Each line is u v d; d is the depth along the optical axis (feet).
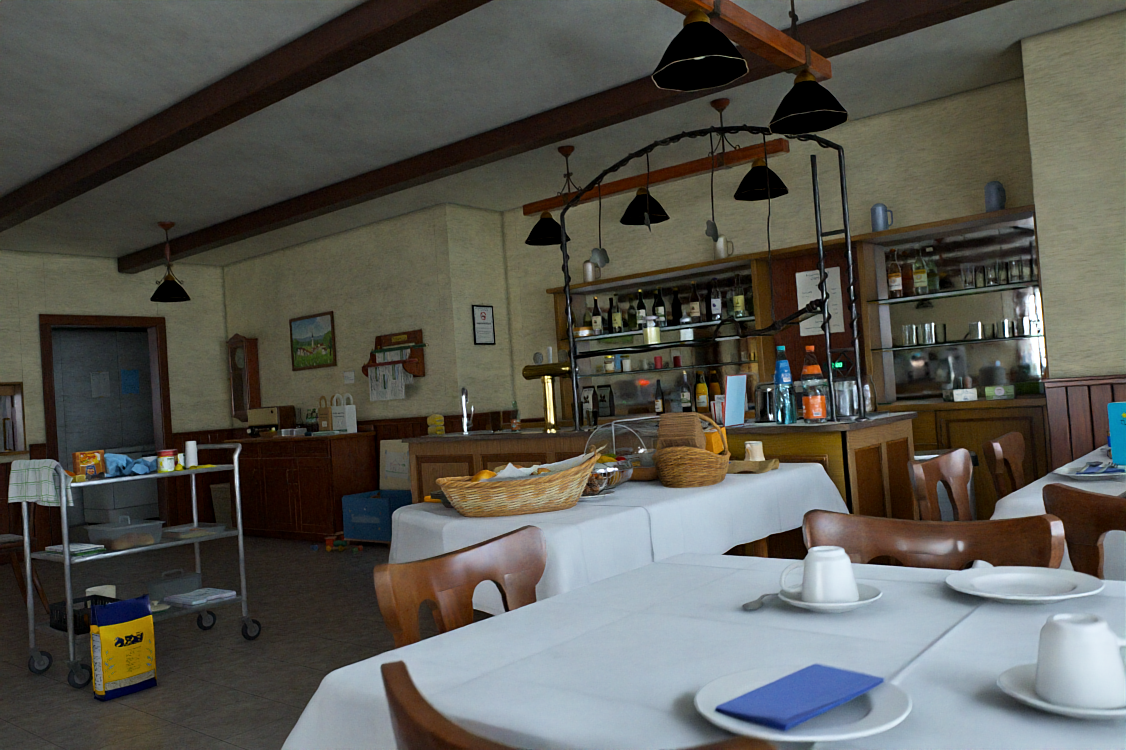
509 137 17.096
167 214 22.514
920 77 16.141
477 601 7.862
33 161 17.364
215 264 30.153
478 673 3.547
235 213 22.933
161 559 23.641
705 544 8.979
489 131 17.429
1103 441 13.957
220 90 13.852
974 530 5.241
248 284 29.502
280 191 21.025
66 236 24.213
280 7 11.586
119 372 35.162
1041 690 2.755
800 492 10.735
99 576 21.608
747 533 9.642
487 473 8.612
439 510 9.189
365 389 25.725
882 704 2.746
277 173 19.456
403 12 11.088
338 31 11.929
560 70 14.527
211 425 29.783
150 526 31.637
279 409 26.938
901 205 17.991
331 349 26.638
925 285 17.261
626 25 12.933
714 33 8.984
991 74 16.255
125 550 12.849
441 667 3.662
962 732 2.635
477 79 14.665
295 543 24.837
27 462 12.700
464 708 3.155
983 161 16.990
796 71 11.290
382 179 19.527
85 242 25.156
